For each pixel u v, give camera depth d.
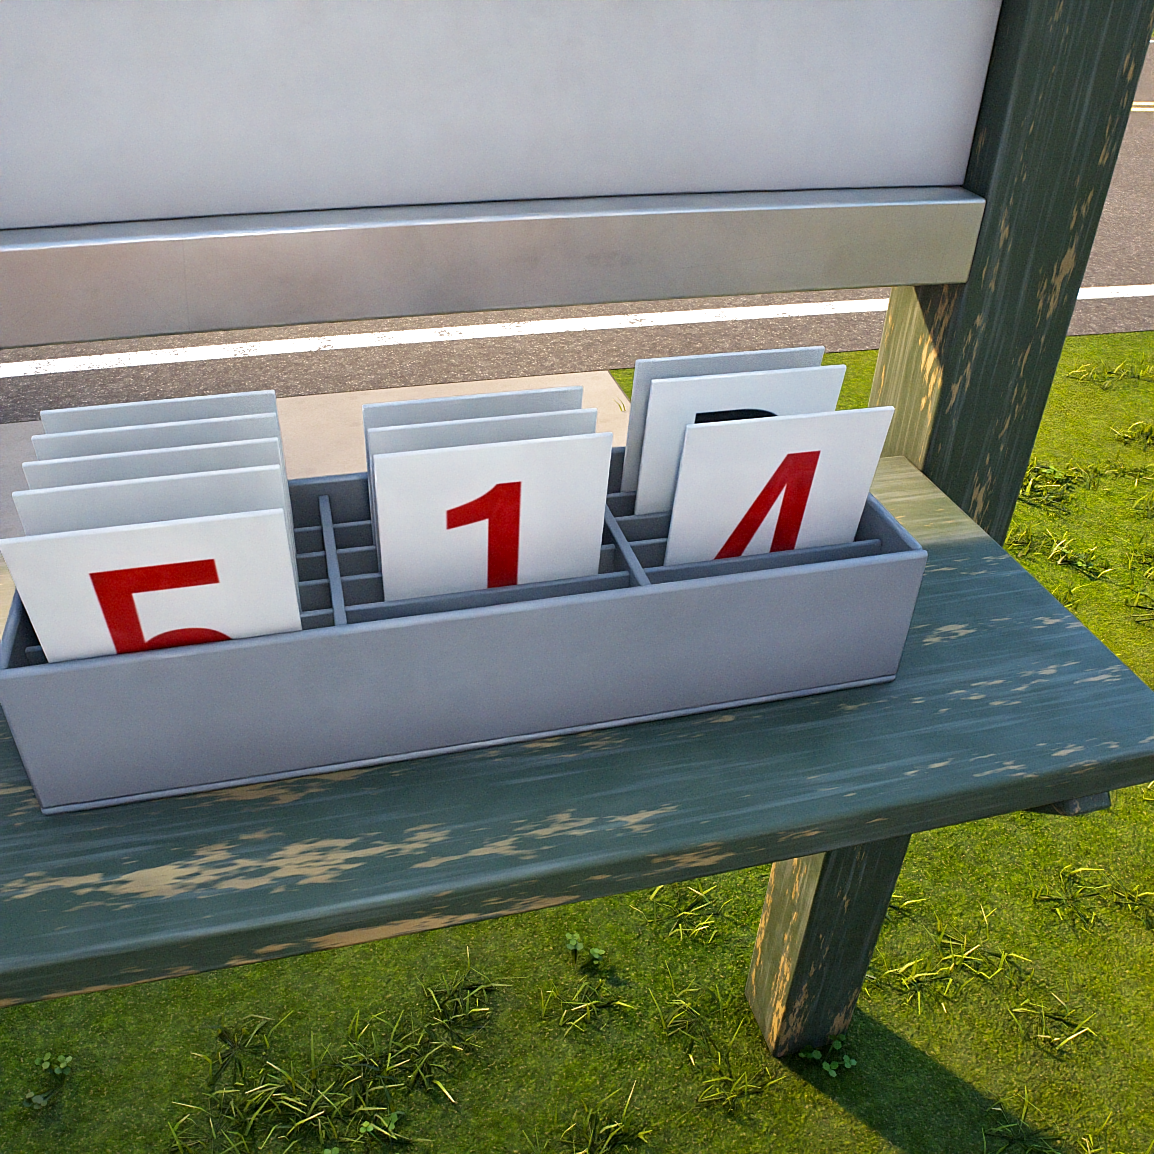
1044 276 0.743
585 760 0.547
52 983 0.446
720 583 0.528
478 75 0.601
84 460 0.463
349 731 0.520
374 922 0.476
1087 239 0.734
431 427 0.498
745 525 0.558
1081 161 0.698
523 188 0.645
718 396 0.563
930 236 0.701
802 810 0.522
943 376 0.775
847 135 0.678
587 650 0.530
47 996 0.450
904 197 0.688
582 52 0.608
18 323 0.583
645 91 0.630
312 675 0.495
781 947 1.223
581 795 0.526
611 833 0.506
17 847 0.486
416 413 0.522
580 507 0.521
